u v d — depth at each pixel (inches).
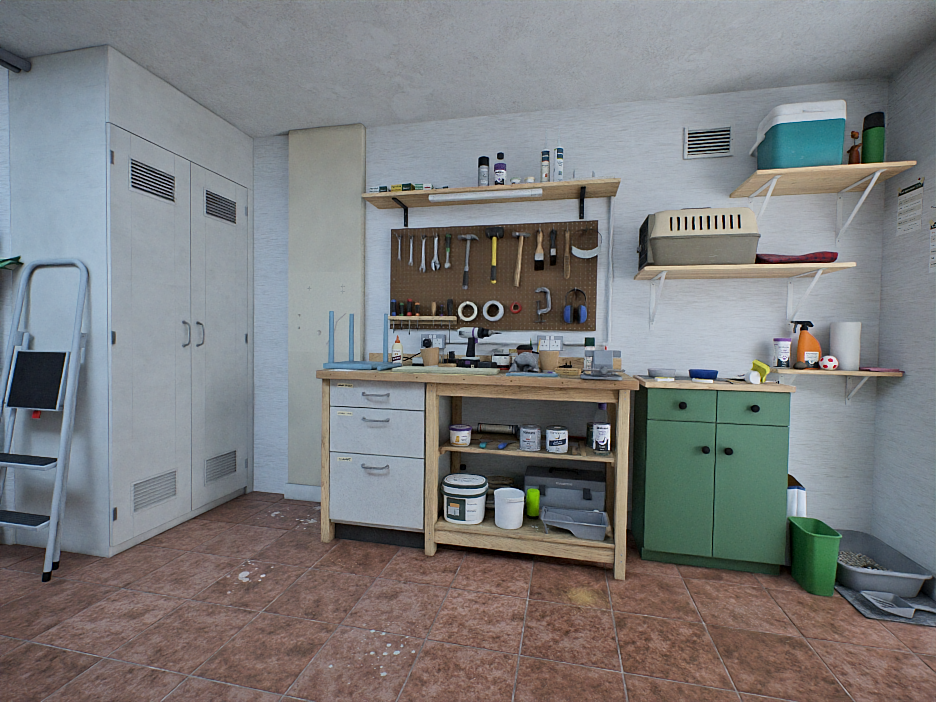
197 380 98.46
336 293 107.93
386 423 84.61
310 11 69.63
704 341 92.56
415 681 52.80
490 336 102.34
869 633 62.76
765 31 72.64
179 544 86.47
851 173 76.83
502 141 100.66
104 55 78.31
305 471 110.95
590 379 74.18
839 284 87.04
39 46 79.08
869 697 51.38
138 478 85.26
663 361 94.38
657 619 65.26
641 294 95.01
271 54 80.40
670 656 57.61
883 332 84.57
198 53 80.41
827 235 87.28
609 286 95.52
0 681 51.89
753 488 76.83
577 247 96.67
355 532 89.14
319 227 108.49
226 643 58.97
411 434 83.56
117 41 77.43
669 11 68.55
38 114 81.88
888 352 83.15
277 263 113.91
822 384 88.09
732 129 89.97
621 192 95.39
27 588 70.85
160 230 88.79
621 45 76.58
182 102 93.22
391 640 59.89
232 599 68.70
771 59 79.78
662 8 67.95
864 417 86.67
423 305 104.60
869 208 85.65
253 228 114.99
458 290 102.67
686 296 93.10
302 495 110.63
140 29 74.30
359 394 85.67
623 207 95.38
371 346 108.82
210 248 101.30
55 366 77.96
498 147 100.89
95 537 81.38
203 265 99.45
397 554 83.71
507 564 80.59
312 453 110.40
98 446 80.72
